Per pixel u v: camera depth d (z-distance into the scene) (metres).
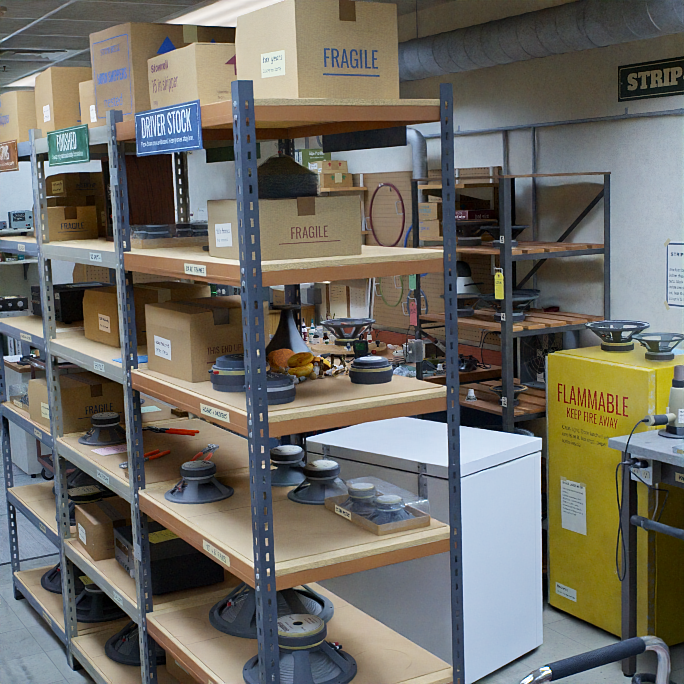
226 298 3.898
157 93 3.242
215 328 3.152
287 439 6.547
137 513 3.494
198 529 3.062
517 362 5.609
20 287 9.591
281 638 2.980
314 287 7.350
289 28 2.679
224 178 8.501
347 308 7.006
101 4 5.494
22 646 4.625
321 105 2.648
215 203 2.910
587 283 5.104
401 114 2.753
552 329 4.780
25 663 4.456
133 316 3.420
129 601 3.653
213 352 3.156
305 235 2.773
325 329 6.825
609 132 4.885
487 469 4.056
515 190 5.487
